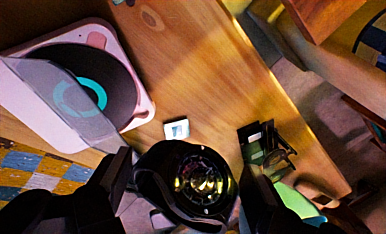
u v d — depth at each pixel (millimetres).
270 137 418
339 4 326
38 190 85
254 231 110
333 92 1281
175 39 250
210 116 343
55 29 211
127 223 1568
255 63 302
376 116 1164
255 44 929
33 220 74
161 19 232
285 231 89
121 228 71
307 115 1353
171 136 339
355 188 2317
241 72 306
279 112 384
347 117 1494
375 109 607
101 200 86
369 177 2370
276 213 97
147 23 230
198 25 247
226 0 780
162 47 251
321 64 658
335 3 323
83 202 84
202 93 310
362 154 1946
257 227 109
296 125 423
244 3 805
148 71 265
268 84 334
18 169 986
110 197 99
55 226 83
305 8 315
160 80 278
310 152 507
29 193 82
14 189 1054
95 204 84
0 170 962
